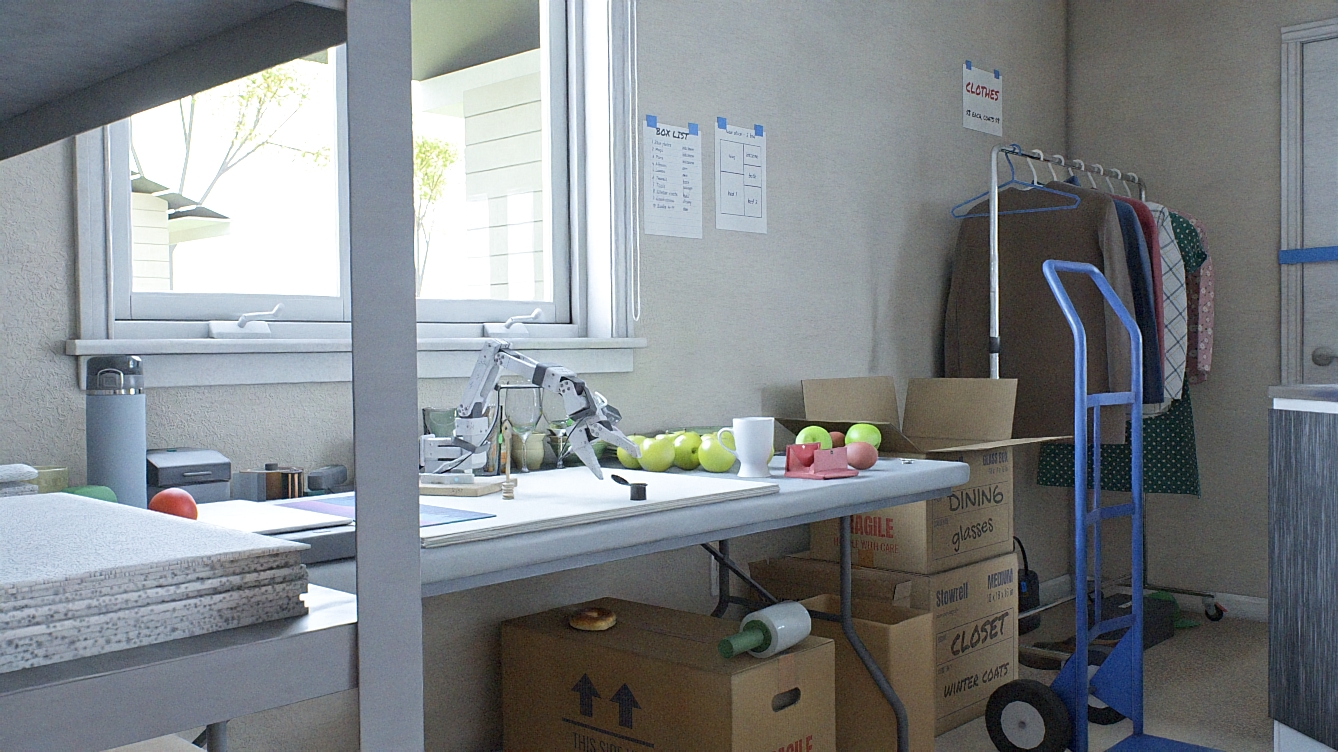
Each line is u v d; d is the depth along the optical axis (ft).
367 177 1.724
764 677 6.924
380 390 1.742
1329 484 8.570
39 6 1.986
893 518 9.971
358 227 1.713
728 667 6.831
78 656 1.532
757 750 6.877
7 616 1.458
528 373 6.403
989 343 11.565
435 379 8.094
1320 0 13.191
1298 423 8.906
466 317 8.745
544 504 6.087
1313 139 13.277
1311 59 13.271
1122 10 14.711
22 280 6.186
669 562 9.818
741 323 10.478
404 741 1.777
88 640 1.541
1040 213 11.998
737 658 7.025
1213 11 13.972
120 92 2.468
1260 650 12.477
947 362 12.643
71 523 1.986
